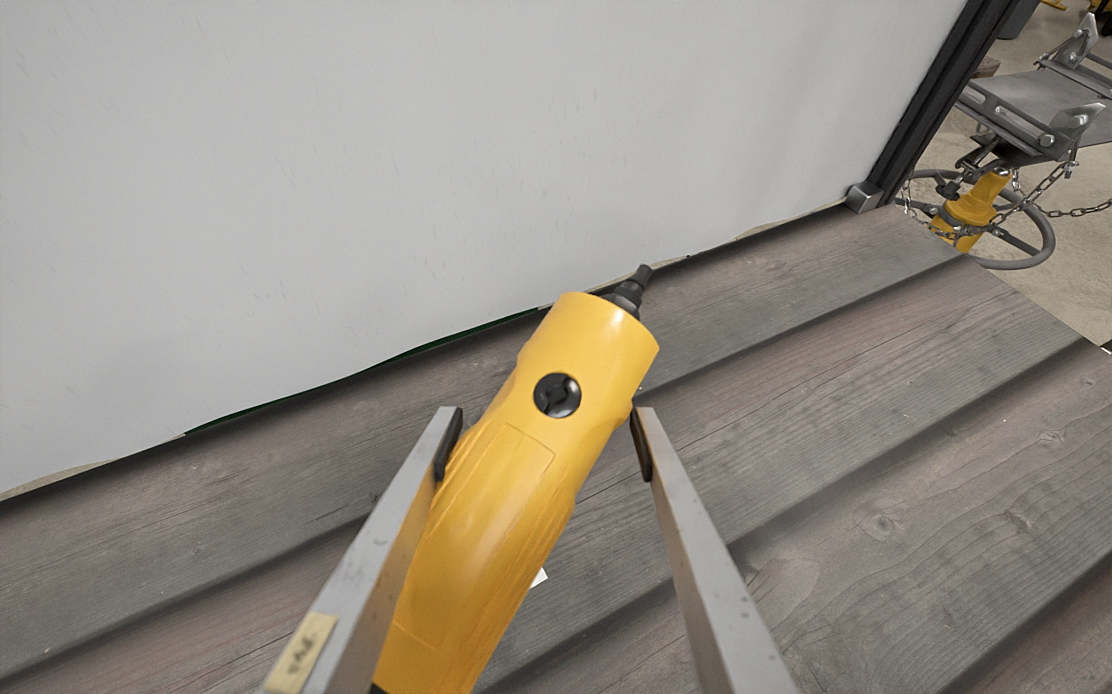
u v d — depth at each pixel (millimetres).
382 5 291
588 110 399
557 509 140
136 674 334
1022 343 535
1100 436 468
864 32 480
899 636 362
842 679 345
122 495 407
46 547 381
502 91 359
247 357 417
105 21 241
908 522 413
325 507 406
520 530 133
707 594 91
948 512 419
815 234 635
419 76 327
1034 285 1742
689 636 99
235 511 402
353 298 425
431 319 490
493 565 129
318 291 402
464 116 359
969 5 510
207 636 349
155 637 347
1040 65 1067
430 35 313
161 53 258
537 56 351
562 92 378
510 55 343
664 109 438
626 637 356
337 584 93
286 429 447
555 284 531
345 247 388
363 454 435
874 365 511
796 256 609
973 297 575
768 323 541
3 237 284
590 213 482
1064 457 454
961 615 372
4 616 352
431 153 368
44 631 348
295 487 415
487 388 480
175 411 423
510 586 133
